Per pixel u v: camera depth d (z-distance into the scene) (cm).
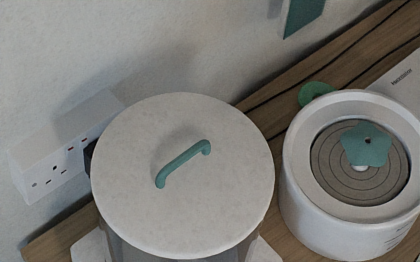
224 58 142.9
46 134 123.4
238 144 111.9
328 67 156.7
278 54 153.9
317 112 139.7
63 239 141.0
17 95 115.0
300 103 152.4
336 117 139.5
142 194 108.4
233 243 107.0
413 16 162.2
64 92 121.3
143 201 108.0
